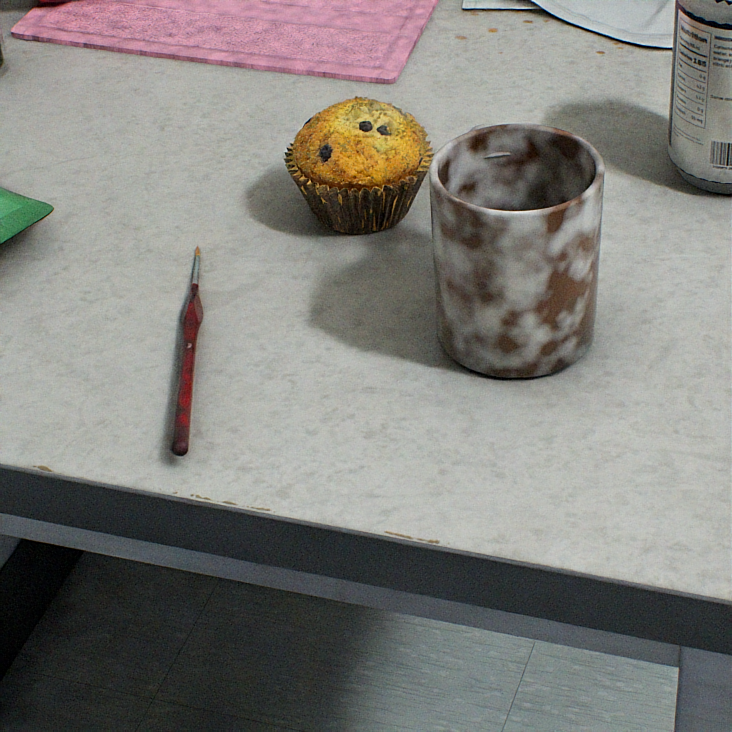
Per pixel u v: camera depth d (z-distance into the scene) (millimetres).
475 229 929
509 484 918
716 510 899
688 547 881
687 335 1001
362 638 1892
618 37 1237
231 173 1136
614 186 1110
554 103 1183
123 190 1127
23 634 1896
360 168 1047
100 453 947
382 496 915
